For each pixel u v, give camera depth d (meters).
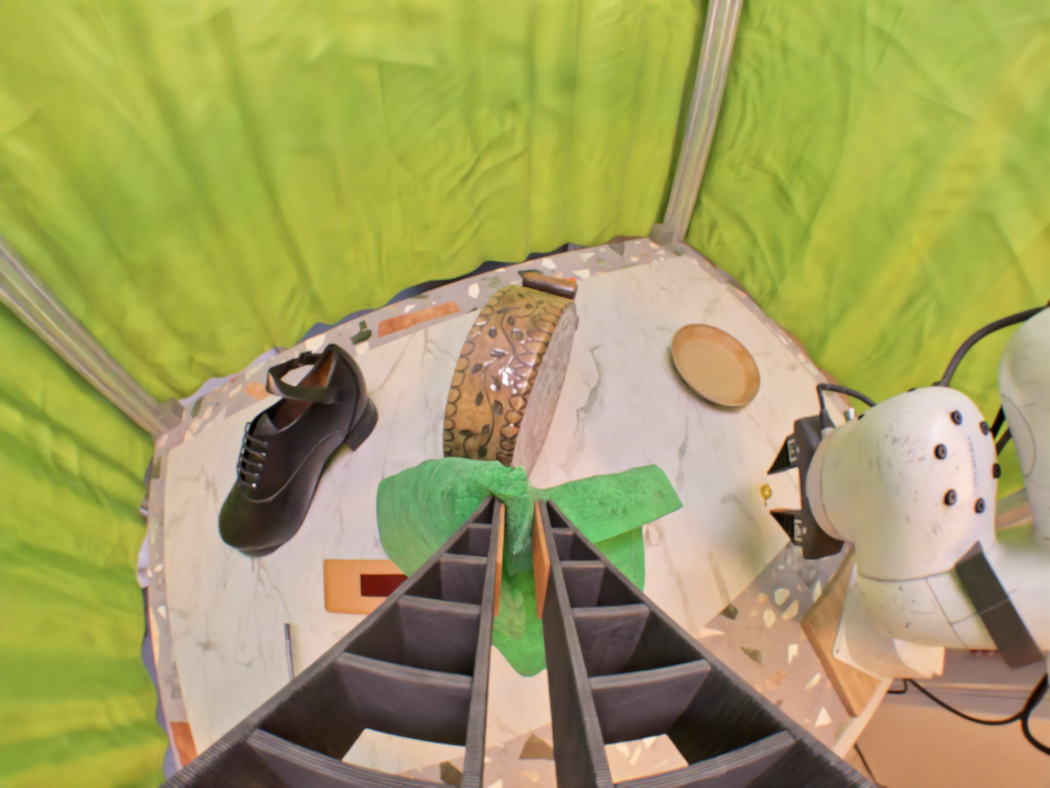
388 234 0.441
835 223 0.327
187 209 0.232
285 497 0.280
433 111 0.313
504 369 0.218
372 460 0.361
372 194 0.376
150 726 0.112
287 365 0.285
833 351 0.422
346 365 0.311
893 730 0.282
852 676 0.173
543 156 0.440
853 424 0.119
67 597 0.104
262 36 0.140
